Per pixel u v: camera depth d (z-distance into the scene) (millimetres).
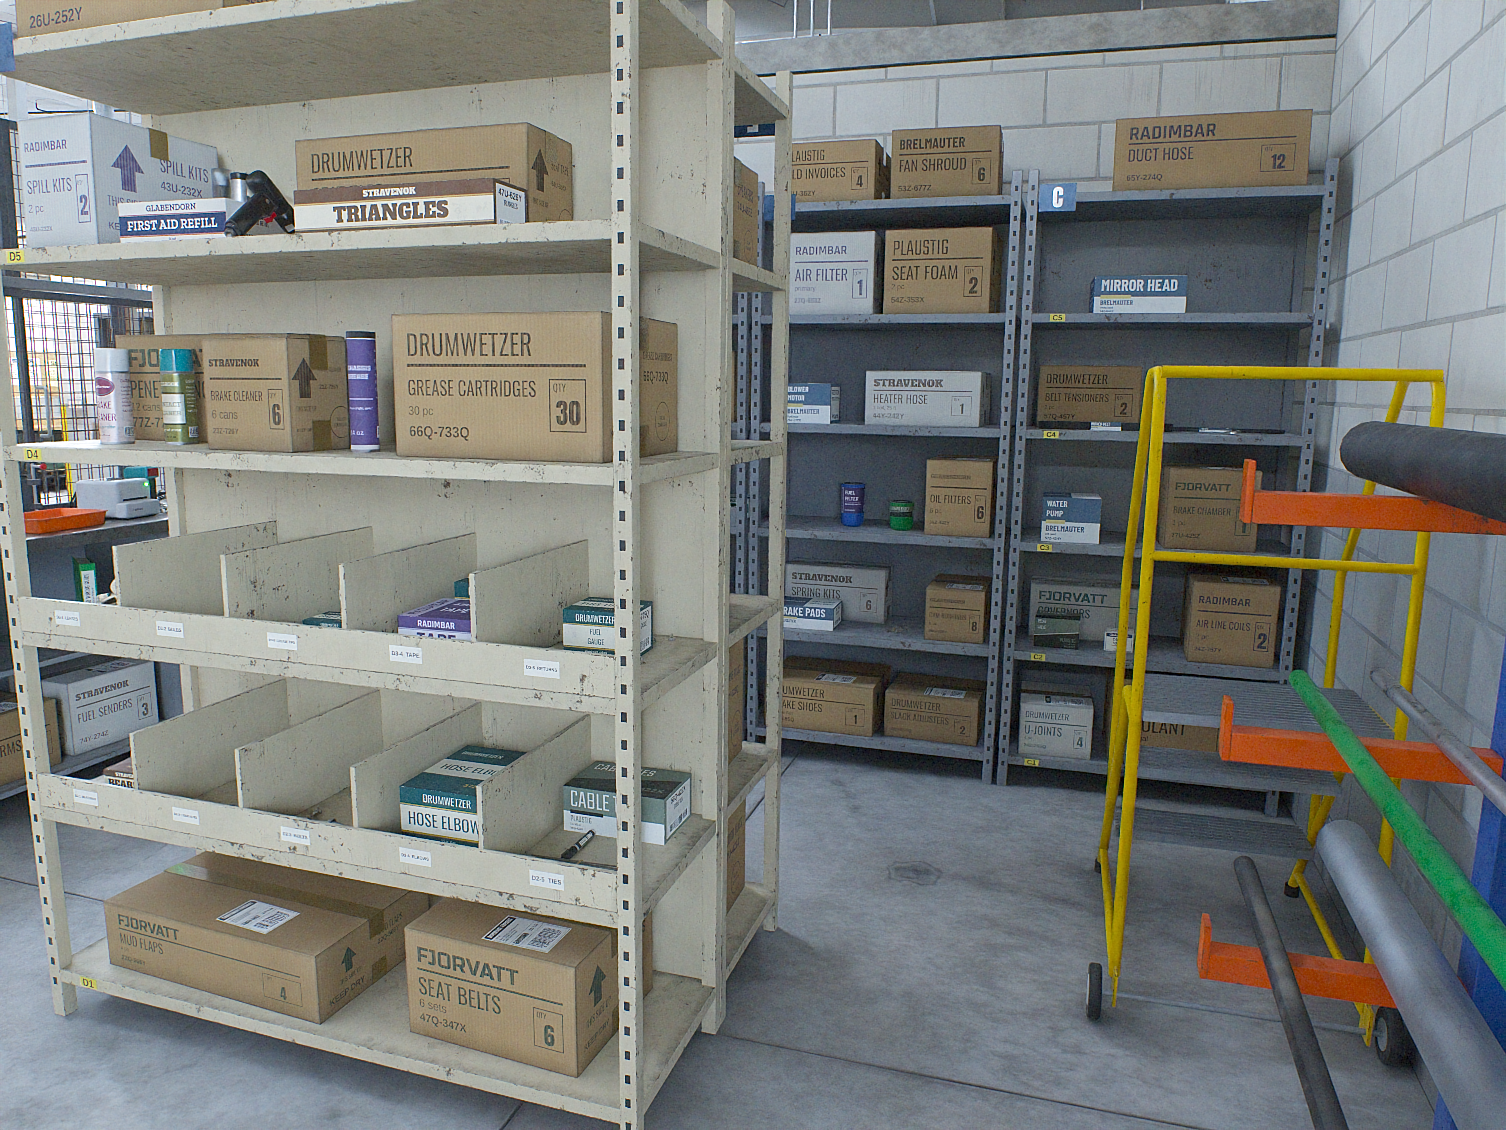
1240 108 3710
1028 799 3752
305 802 2291
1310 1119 2086
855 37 4073
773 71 4189
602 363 1777
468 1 1723
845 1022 2413
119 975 2335
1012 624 3777
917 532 3937
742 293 3893
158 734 2240
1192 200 3426
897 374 3806
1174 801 3742
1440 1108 1744
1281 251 3725
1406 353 2635
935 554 4273
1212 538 3565
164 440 2358
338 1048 2125
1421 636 2394
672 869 2041
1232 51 3689
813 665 4325
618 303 1690
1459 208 2299
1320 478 3499
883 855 3289
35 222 2126
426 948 2103
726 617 2253
